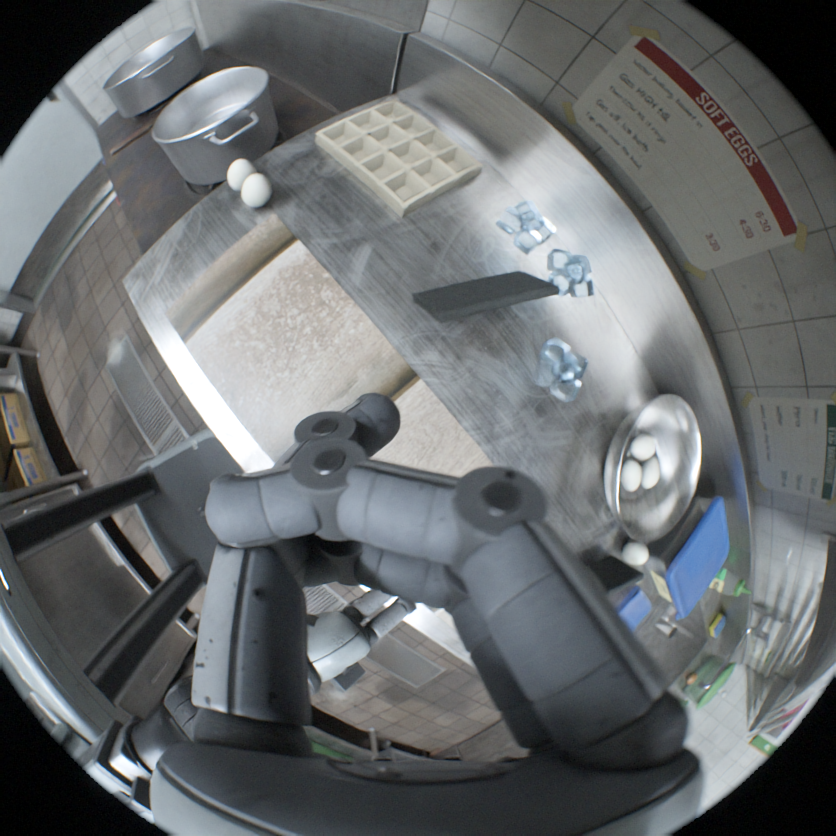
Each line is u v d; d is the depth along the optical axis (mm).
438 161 372
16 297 585
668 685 611
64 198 562
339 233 377
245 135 369
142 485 733
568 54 164
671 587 389
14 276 499
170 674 644
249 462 368
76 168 494
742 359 289
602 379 451
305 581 69
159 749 66
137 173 432
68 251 825
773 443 285
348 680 210
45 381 850
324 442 68
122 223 917
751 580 416
